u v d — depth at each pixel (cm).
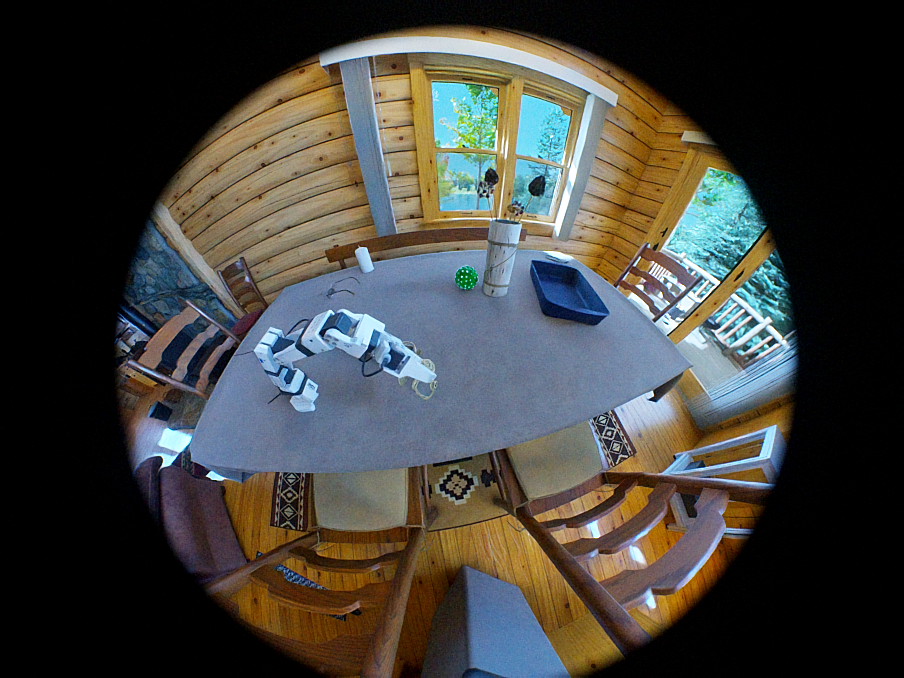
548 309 52.3
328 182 78.1
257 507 62.1
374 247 105.6
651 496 24.1
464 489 82.5
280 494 70.7
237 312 119.9
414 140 70.4
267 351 18.0
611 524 61.5
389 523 38.5
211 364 48.9
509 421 34.1
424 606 44.1
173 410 85.1
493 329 51.3
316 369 42.9
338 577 48.6
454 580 52.3
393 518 39.4
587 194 109.6
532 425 33.1
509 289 66.2
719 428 66.1
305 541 29.3
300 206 83.7
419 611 42.2
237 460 24.5
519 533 67.1
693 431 83.5
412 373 24.4
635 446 87.4
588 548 19.5
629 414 102.5
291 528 59.6
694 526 10.7
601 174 90.5
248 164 42.4
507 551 61.8
